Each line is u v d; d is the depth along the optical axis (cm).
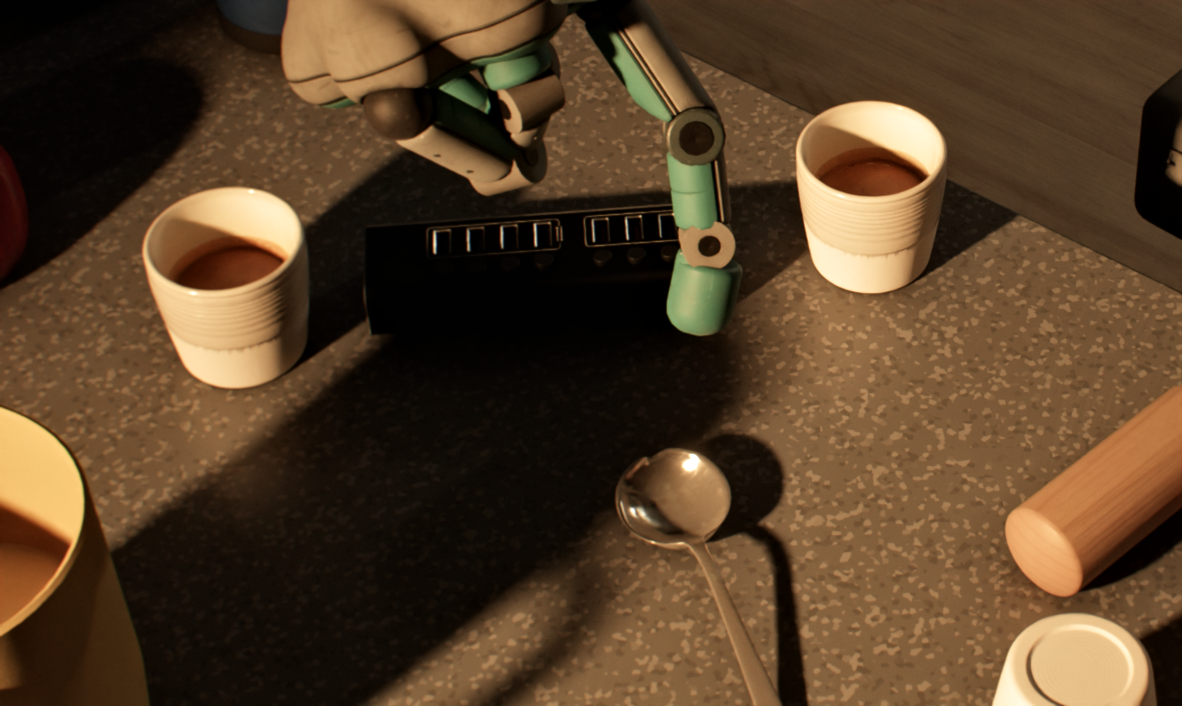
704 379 120.0
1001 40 281.1
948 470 116.7
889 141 124.7
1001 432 118.3
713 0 284.4
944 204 128.3
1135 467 111.8
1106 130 271.7
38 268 123.7
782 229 126.8
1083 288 124.7
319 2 98.4
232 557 112.3
